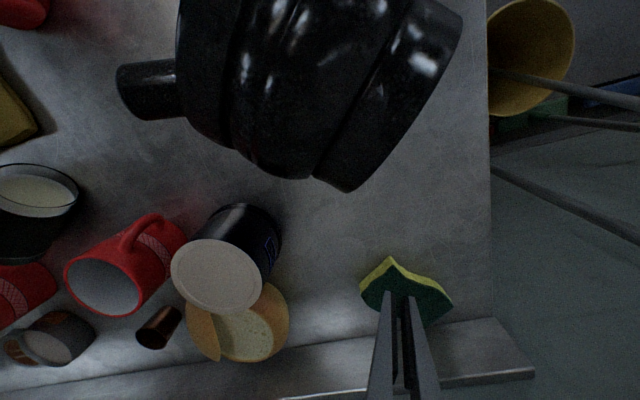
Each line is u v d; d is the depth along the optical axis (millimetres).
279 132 126
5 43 254
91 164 300
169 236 305
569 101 1030
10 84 269
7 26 235
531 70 856
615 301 350
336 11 99
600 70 982
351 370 340
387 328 80
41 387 478
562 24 720
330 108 117
